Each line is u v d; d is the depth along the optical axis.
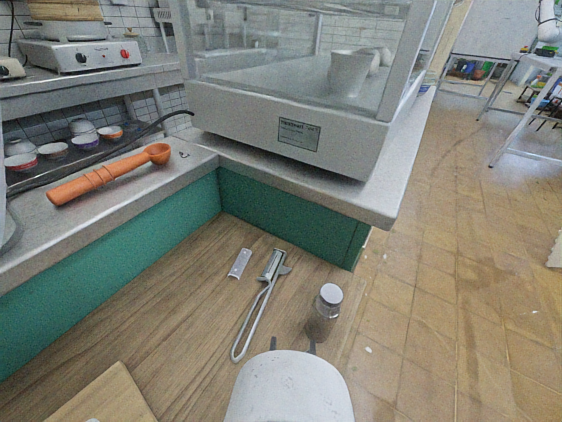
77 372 0.266
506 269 1.334
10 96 0.792
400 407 0.828
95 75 0.979
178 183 0.357
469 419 0.807
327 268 0.397
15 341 0.255
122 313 0.322
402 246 1.442
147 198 0.319
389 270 1.297
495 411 0.826
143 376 0.267
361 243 0.352
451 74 6.992
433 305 1.143
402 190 0.342
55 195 0.270
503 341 1.019
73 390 0.253
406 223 1.611
